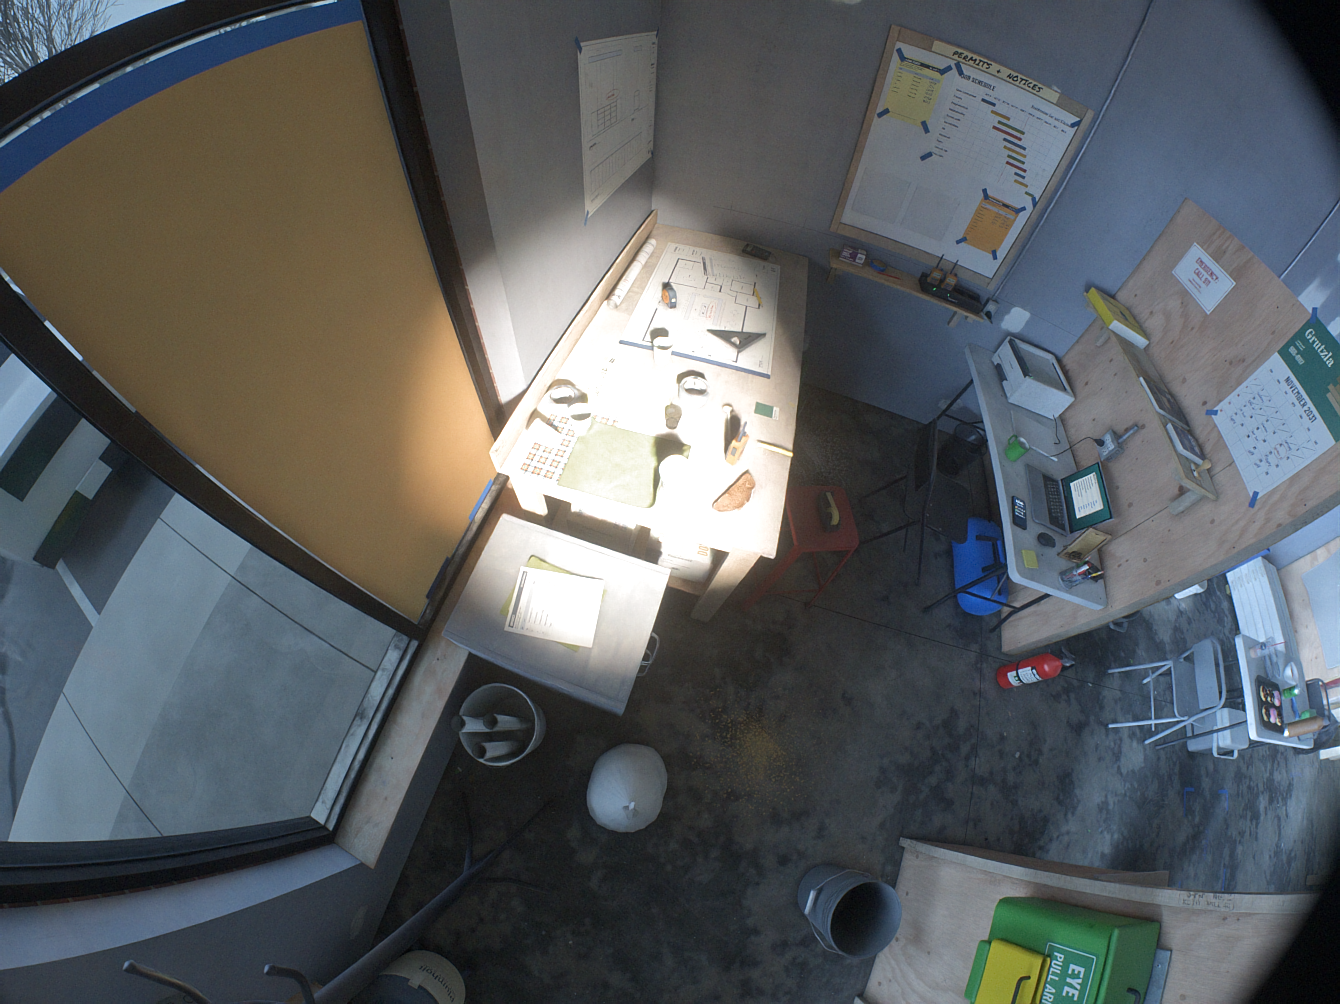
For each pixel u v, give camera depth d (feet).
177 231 1.367
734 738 5.591
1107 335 4.518
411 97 2.201
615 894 4.507
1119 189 3.234
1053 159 3.536
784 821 4.930
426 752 4.653
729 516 4.109
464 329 4.011
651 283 6.126
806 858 4.623
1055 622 4.832
